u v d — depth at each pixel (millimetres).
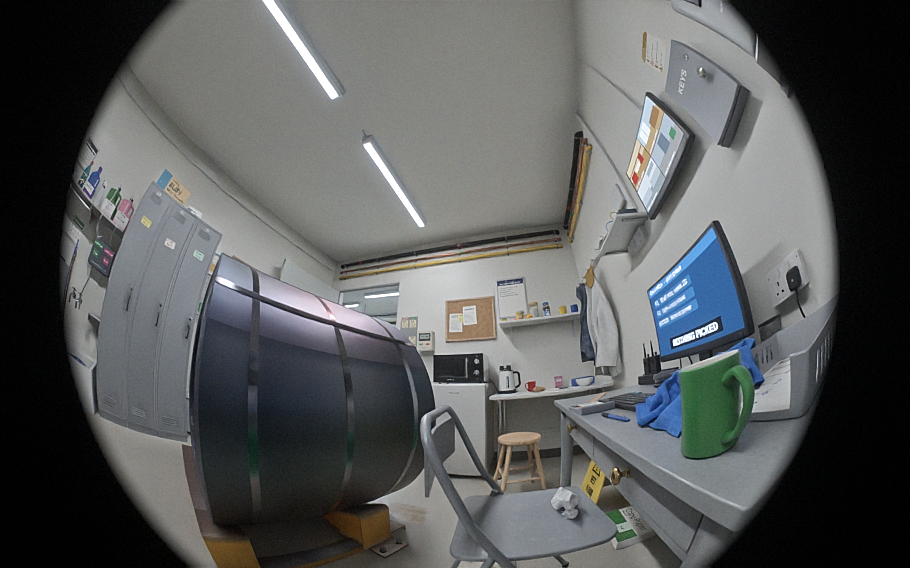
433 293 2895
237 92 999
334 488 518
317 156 1819
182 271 1042
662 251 812
